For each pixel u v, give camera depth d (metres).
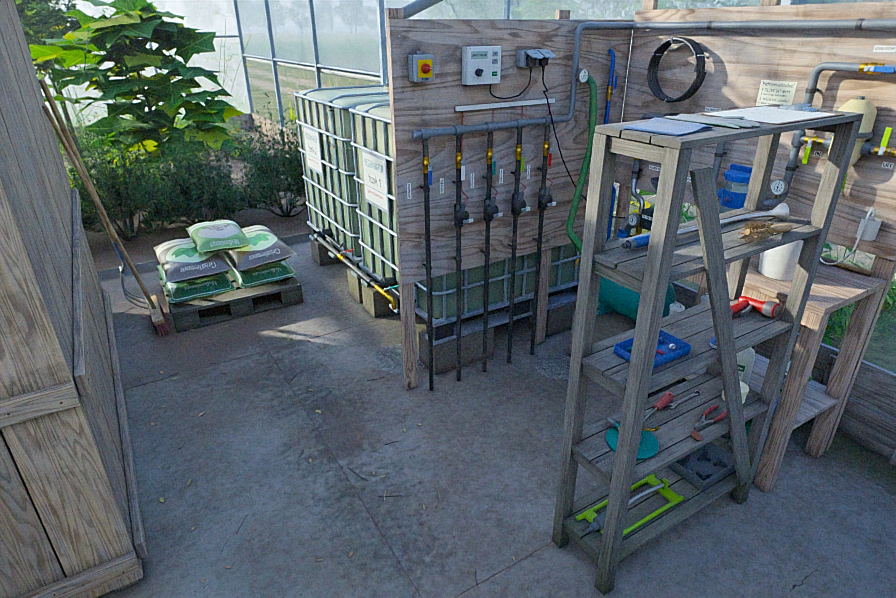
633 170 2.959
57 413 1.571
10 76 2.009
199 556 2.031
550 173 2.901
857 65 1.999
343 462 2.467
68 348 1.641
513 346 3.354
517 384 2.997
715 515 2.187
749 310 1.915
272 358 3.254
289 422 2.719
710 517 2.178
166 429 2.678
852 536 2.093
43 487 1.625
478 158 2.631
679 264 1.477
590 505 2.043
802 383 2.061
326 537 2.104
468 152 2.590
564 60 2.682
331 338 3.454
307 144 4.020
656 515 1.987
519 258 3.104
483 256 2.870
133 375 3.098
